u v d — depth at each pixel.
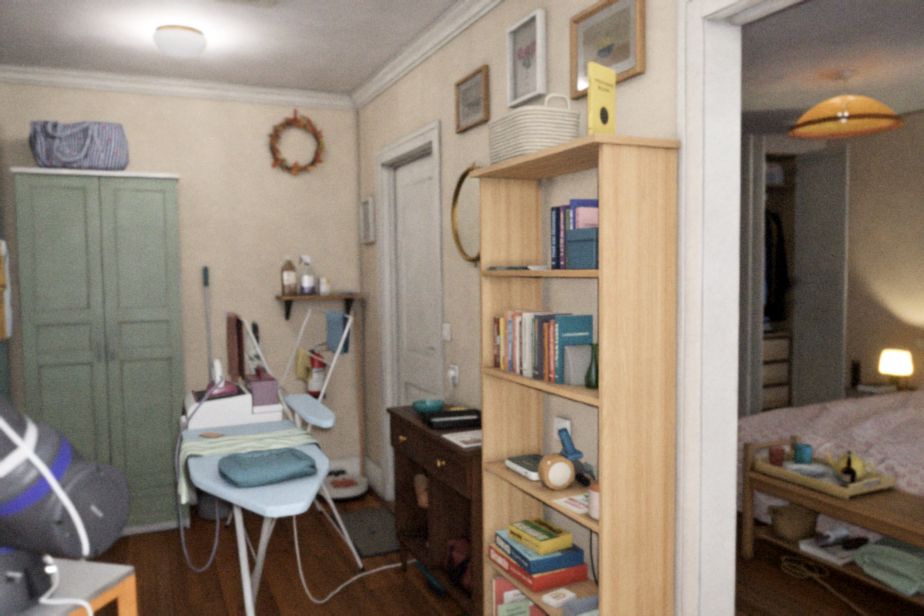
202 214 4.305
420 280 3.955
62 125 3.699
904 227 5.337
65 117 3.971
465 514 3.013
